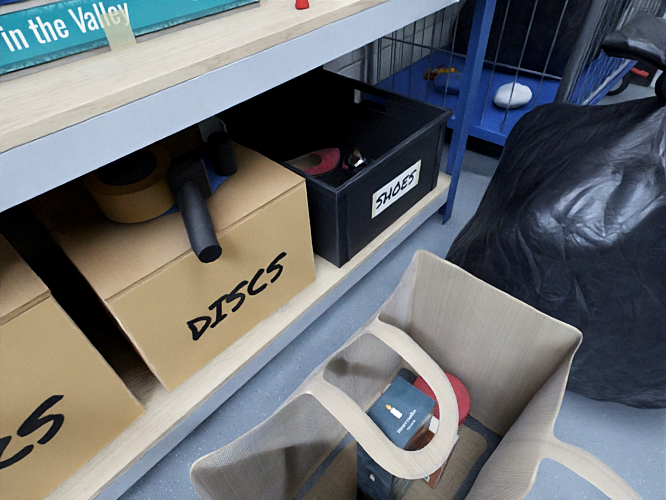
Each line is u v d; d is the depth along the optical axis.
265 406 0.709
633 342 0.545
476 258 0.618
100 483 0.524
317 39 0.448
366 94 1.234
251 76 0.407
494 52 1.220
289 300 0.717
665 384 0.555
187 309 0.547
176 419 0.577
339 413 0.398
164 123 0.362
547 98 1.133
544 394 0.428
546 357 0.502
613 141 0.511
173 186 0.514
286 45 0.422
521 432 0.410
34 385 0.433
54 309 0.411
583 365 0.606
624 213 0.489
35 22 0.338
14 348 0.399
